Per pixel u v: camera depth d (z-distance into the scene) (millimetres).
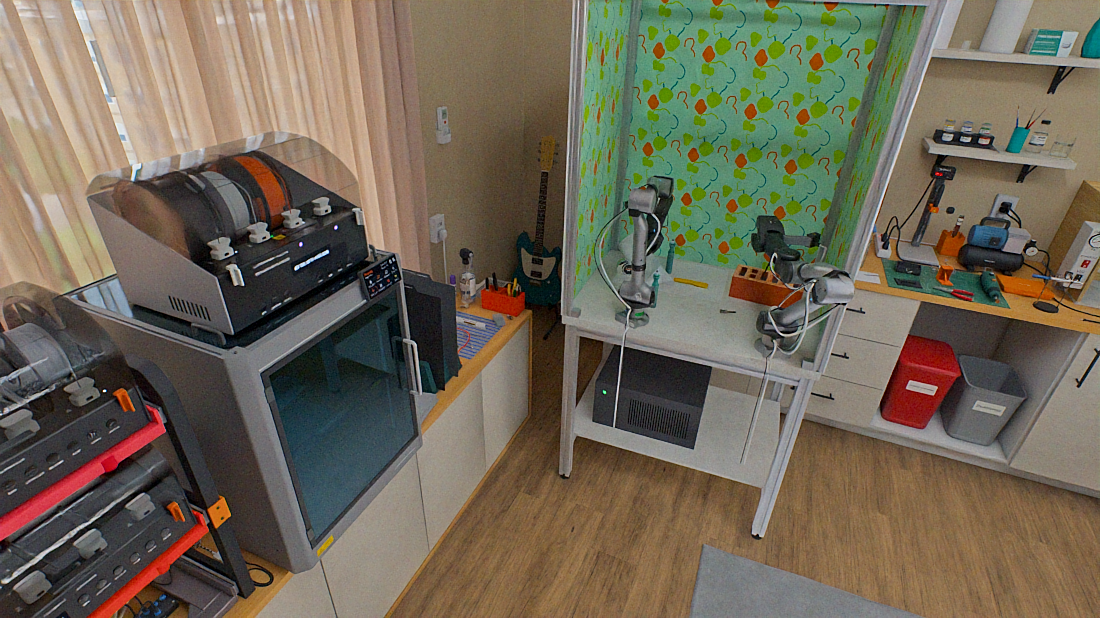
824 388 2546
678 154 2177
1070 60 2013
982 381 2562
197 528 1094
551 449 2492
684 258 2368
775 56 1909
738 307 2033
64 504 1082
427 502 1890
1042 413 2227
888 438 2600
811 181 2052
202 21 1305
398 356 1488
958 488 2372
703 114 2077
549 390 2853
